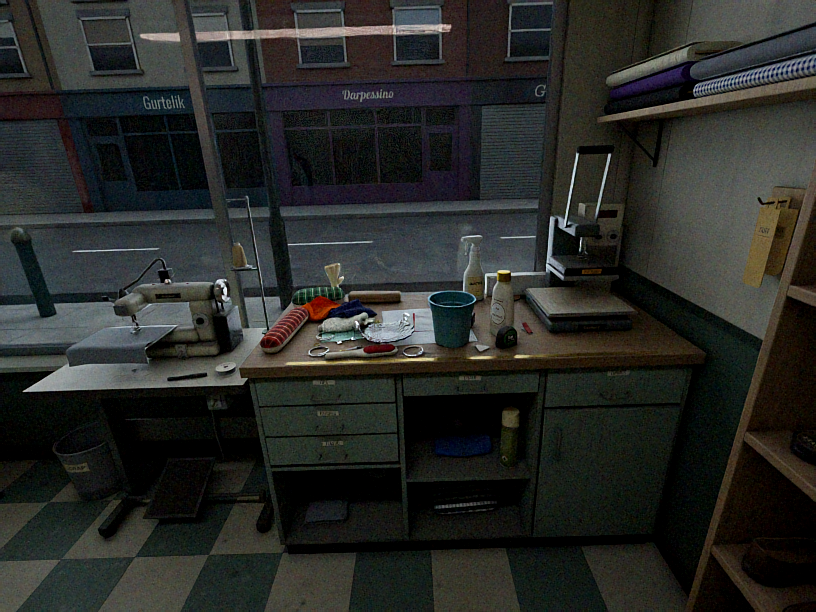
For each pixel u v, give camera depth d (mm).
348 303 1684
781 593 797
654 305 1619
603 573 1559
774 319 724
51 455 2246
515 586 1523
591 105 1672
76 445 2032
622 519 1559
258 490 2000
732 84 963
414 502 1771
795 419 788
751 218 1142
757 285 1056
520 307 1731
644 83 1320
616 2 1551
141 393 1485
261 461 2190
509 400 1828
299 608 1472
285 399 1375
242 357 1680
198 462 1932
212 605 1491
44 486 2068
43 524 1850
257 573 1601
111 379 1543
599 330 1479
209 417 1870
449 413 1863
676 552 1524
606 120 1548
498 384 1362
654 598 1467
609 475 1486
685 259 1425
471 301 1419
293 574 1593
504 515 1694
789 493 851
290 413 1394
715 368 1298
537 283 1860
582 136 1713
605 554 1631
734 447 825
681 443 1479
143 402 2138
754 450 812
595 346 1372
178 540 1751
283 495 1609
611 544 1669
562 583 1528
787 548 858
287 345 1452
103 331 1675
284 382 1352
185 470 1908
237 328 1779
